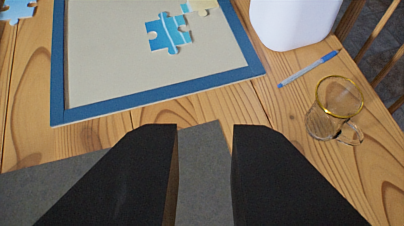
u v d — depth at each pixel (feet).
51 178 1.203
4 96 1.448
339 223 0.209
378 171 1.265
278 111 1.450
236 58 1.630
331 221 0.211
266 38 1.601
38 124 1.362
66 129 1.354
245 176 0.255
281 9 1.412
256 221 0.211
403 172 1.260
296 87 1.539
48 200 1.147
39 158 1.260
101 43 1.671
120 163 0.264
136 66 1.579
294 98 1.498
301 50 1.694
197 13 1.838
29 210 1.118
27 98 1.447
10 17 1.787
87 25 1.756
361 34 5.223
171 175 0.270
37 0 1.909
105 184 0.239
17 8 1.839
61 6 1.832
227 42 1.699
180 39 1.686
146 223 0.206
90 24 1.761
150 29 1.728
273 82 1.555
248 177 0.254
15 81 1.508
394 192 1.206
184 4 1.866
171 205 0.268
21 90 1.475
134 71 1.559
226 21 1.801
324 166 1.281
